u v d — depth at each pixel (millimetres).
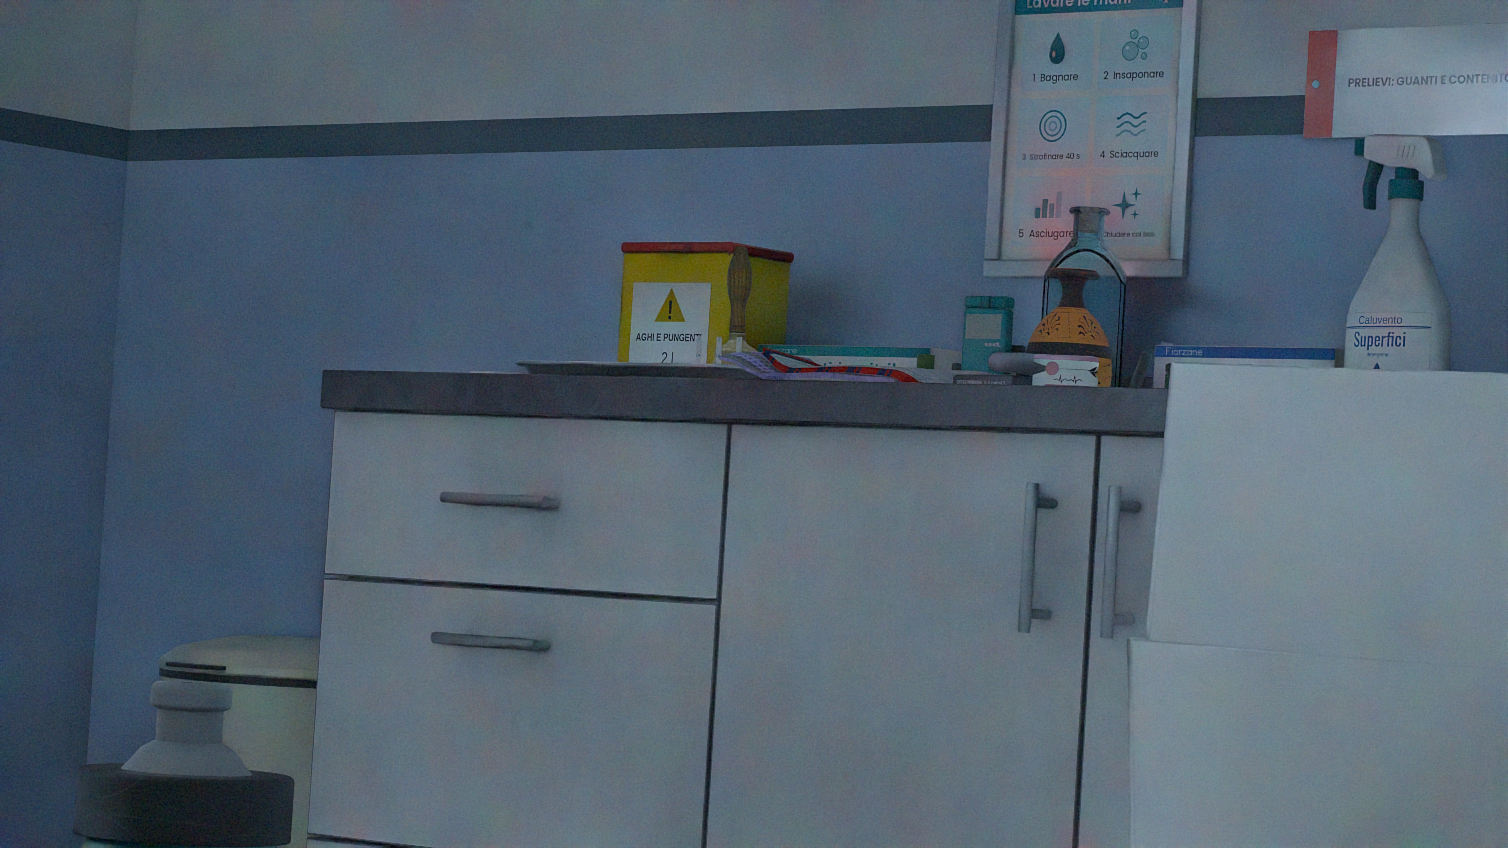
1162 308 3995
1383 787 1758
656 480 3615
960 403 3391
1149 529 3290
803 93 4292
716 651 3563
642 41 4436
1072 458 3341
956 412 3393
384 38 4679
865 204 4231
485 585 4033
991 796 3367
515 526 3715
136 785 970
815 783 3481
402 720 3785
